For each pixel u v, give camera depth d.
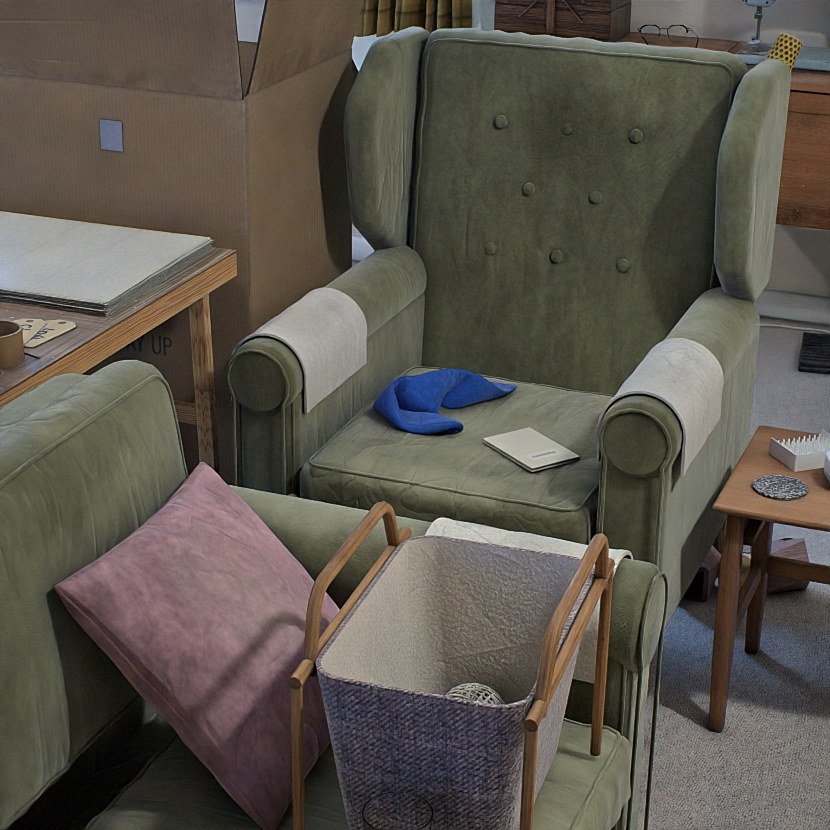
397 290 3.486
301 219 3.460
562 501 2.993
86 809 2.402
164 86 3.217
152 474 2.354
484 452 3.151
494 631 2.257
